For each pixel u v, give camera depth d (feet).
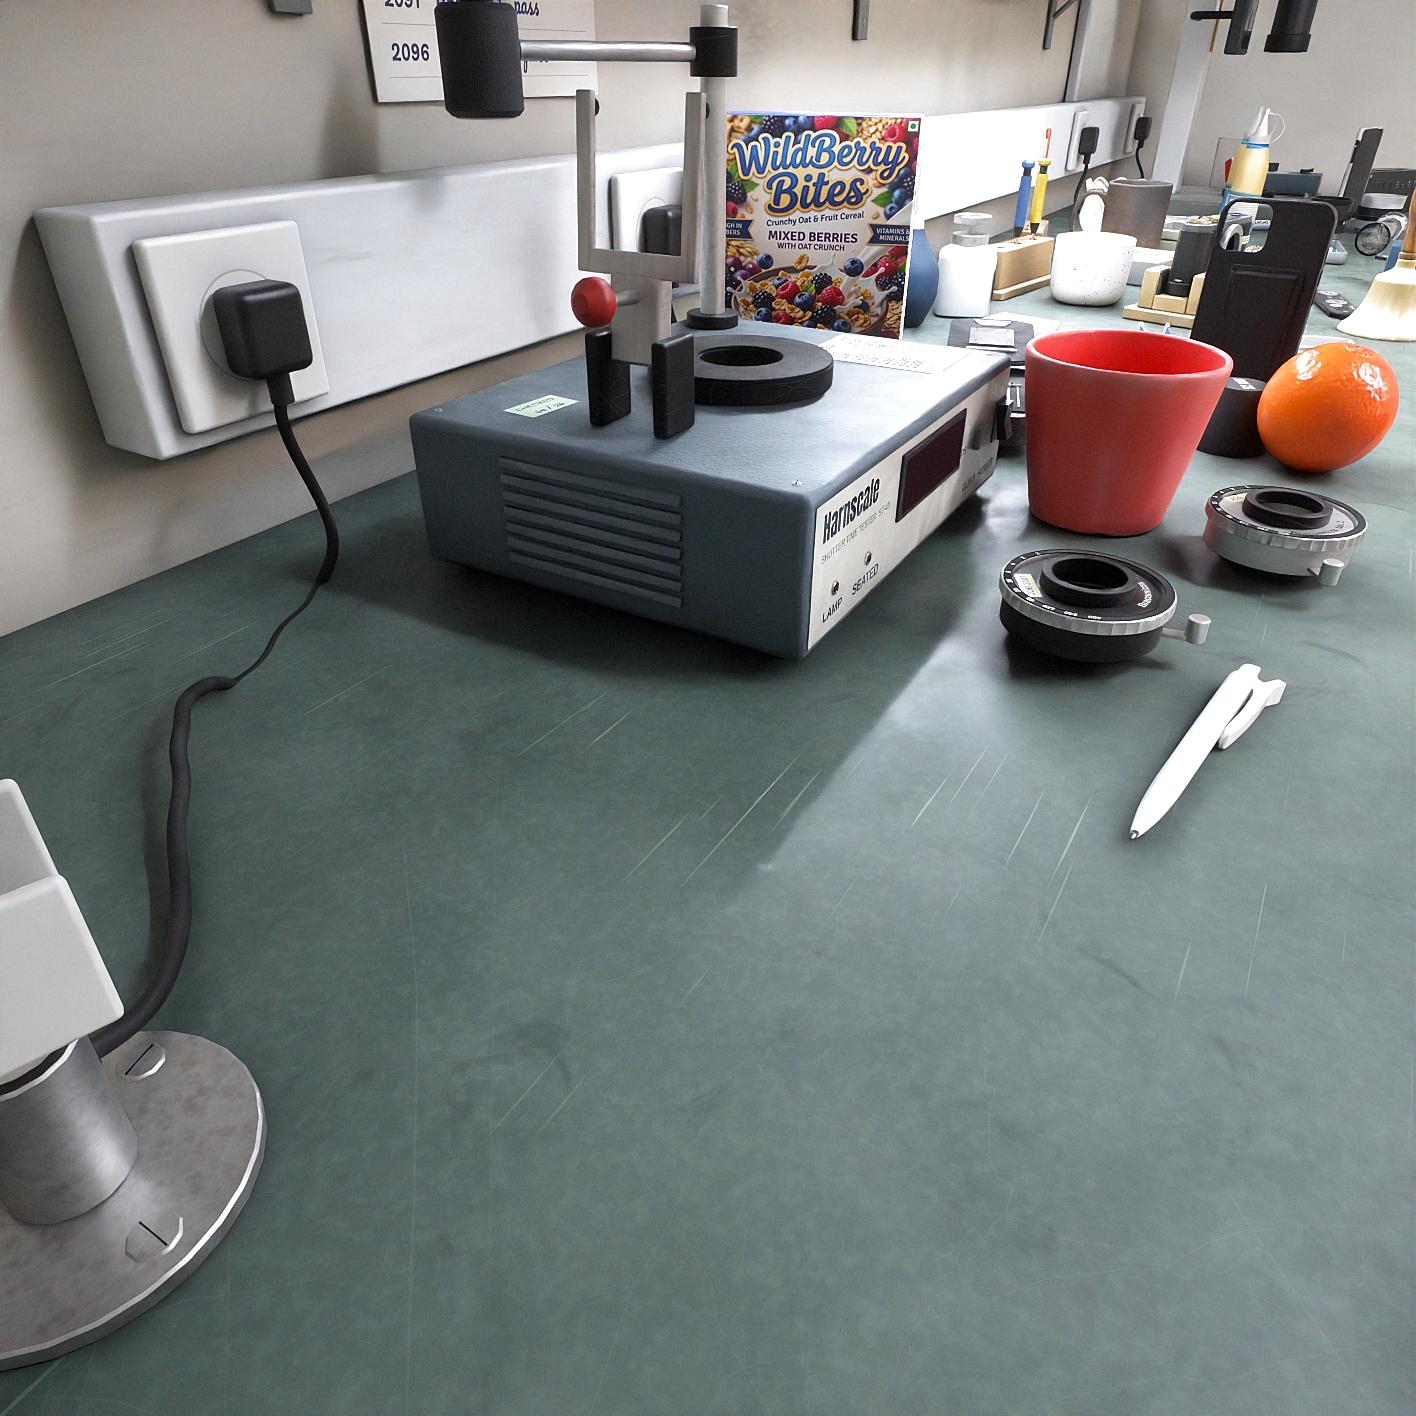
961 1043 0.924
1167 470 1.824
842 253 2.416
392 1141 0.837
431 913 1.061
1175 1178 0.814
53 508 1.585
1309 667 1.505
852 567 1.512
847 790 1.244
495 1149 0.832
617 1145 0.835
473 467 1.589
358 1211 0.786
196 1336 0.709
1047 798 1.233
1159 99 6.802
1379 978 0.993
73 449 1.586
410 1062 0.903
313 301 1.708
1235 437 2.288
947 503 1.856
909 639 1.571
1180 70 5.866
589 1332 0.712
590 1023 0.941
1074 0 4.967
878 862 1.133
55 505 1.586
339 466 2.041
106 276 1.416
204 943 1.023
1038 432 1.884
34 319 1.488
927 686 1.453
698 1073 0.895
